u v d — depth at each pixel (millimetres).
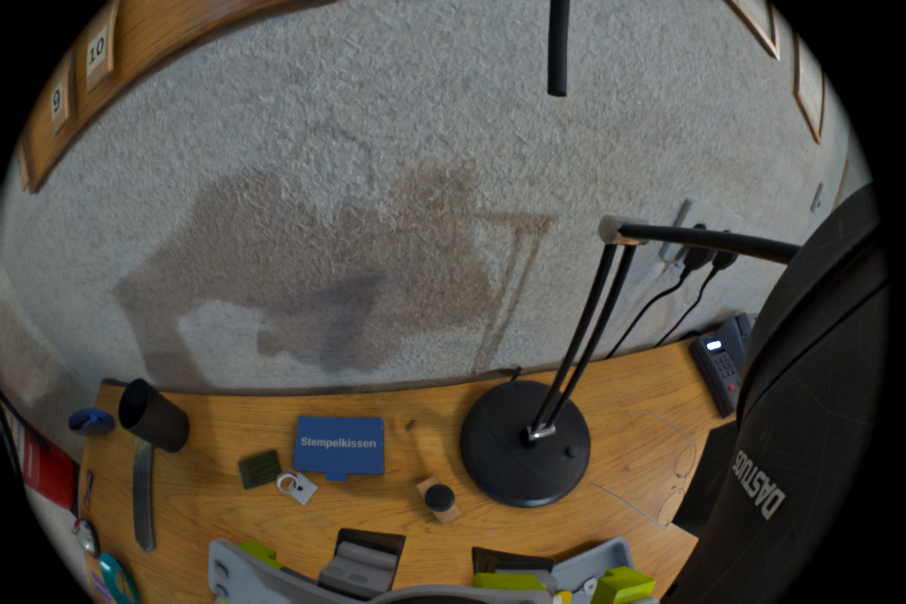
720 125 133
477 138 159
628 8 76
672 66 104
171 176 127
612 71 119
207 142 121
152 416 211
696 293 341
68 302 151
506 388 347
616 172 182
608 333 376
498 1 89
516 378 377
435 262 235
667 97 126
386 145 156
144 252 161
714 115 127
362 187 175
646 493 250
